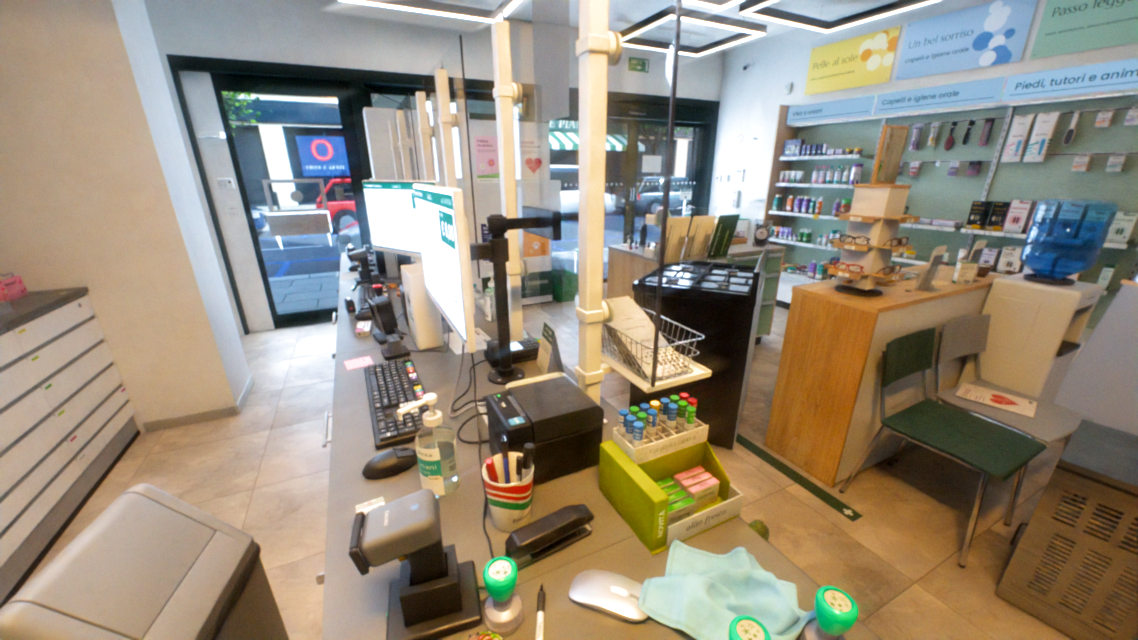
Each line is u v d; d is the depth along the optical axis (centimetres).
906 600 157.6
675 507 69.7
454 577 55.2
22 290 210.6
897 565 171.8
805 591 60.6
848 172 426.5
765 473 225.7
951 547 179.8
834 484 217.3
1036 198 324.7
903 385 215.1
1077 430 152.2
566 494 79.4
